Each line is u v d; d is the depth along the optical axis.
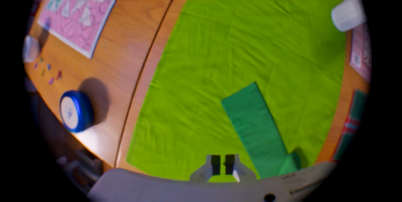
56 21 0.335
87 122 0.248
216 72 0.263
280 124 0.236
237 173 0.104
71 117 0.235
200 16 0.281
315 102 0.232
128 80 0.279
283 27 0.261
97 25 0.303
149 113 0.265
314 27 0.254
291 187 0.058
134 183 0.077
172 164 0.245
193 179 0.093
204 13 0.281
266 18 0.268
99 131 0.270
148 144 0.256
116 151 0.260
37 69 0.328
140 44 0.287
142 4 0.300
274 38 0.261
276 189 0.061
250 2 0.275
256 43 0.263
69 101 0.241
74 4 0.330
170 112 0.261
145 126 0.262
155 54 0.280
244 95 0.250
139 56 0.283
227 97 0.253
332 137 0.212
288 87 0.245
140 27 0.292
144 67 0.280
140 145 0.257
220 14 0.278
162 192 0.072
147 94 0.270
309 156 0.214
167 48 0.279
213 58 0.267
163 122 0.260
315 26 0.254
